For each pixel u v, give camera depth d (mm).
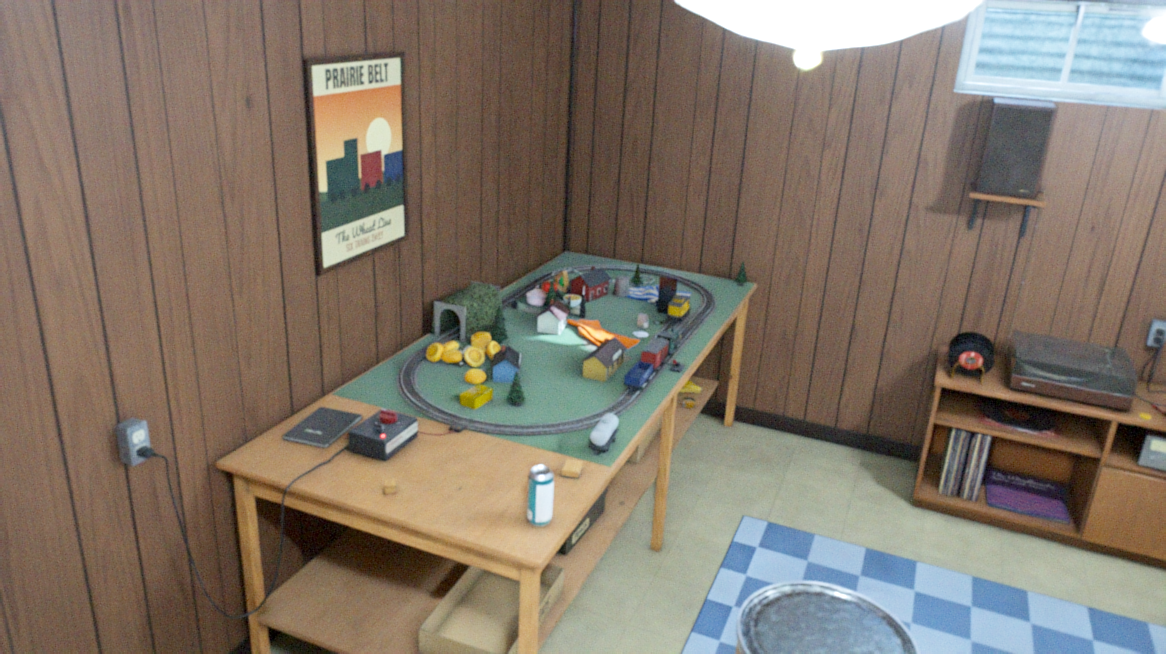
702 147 4143
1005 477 3922
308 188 2652
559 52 4115
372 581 2846
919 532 3647
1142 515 3415
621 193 4378
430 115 3198
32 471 1965
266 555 2787
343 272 2888
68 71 1871
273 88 2440
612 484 3470
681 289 4082
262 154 2447
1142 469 3408
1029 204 3451
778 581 3288
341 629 2631
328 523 3072
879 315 4060
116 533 2216
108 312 2074
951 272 3875
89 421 2081
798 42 655
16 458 1923
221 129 2293
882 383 4154
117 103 1994
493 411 2838
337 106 2697
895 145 3803
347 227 2853
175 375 2301
